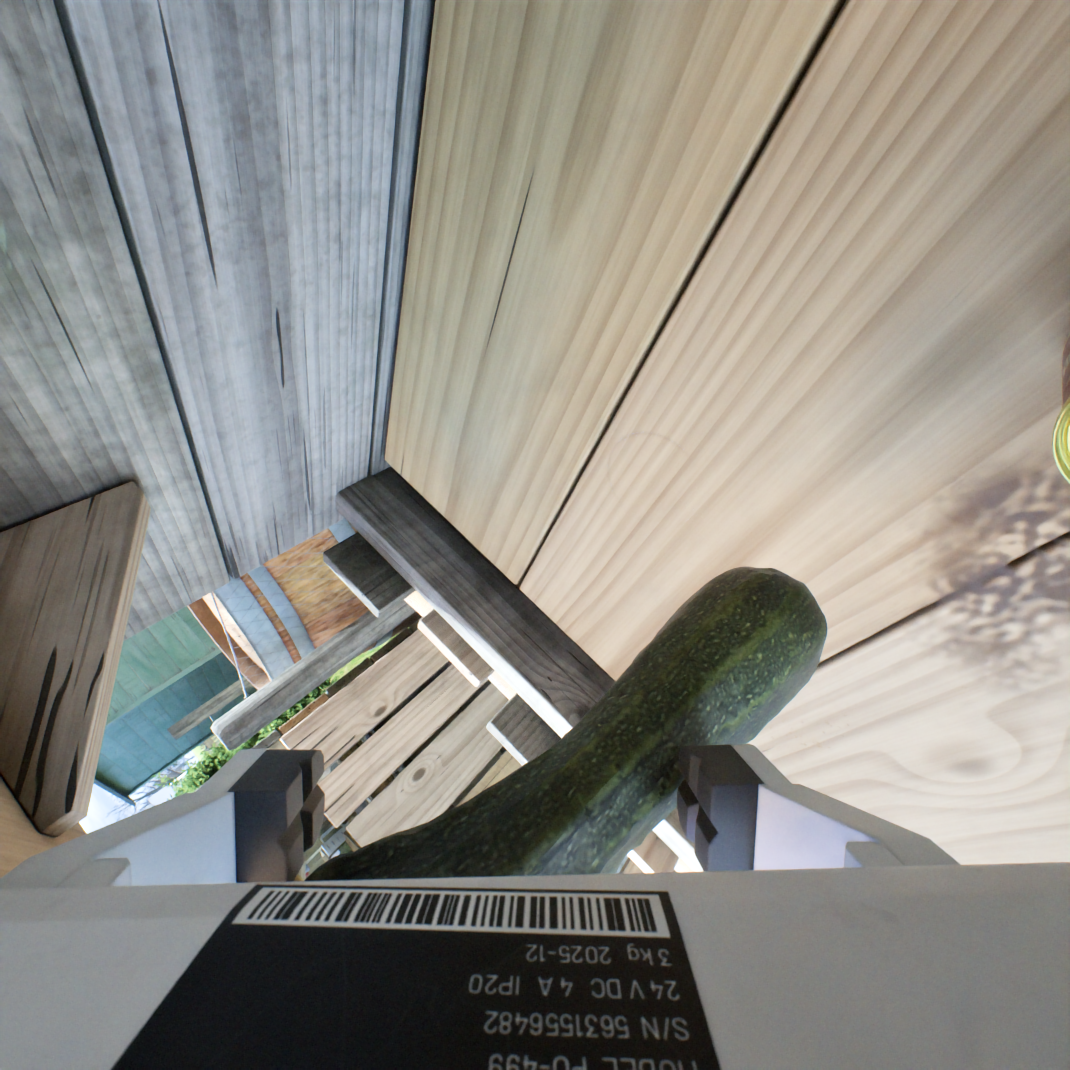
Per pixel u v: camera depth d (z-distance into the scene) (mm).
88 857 67
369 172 309
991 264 185
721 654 128
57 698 252
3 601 268
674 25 207
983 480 218
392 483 544
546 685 470
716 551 323
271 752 98
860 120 188
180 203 247
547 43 239
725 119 212
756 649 131
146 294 268
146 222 242
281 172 272
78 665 262
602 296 285
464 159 296
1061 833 274
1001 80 163
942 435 220
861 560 268
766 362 249
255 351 334
